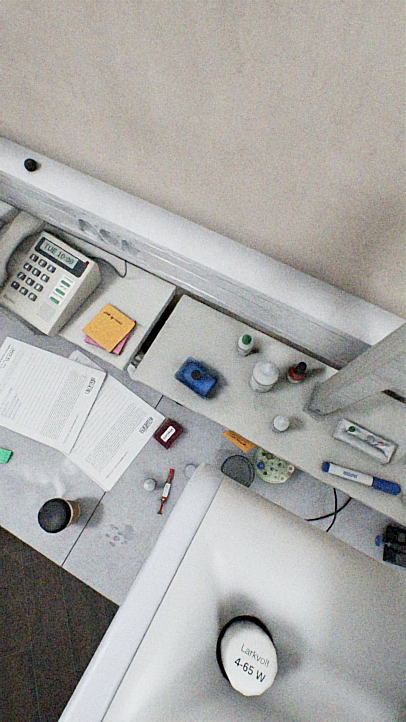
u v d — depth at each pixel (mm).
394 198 361
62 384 922
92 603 1463
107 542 807
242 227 522
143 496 839
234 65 325
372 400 707
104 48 376
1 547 1529
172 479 851
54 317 701
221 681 146
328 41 274
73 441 873
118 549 802
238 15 289
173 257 573
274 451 675
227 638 146
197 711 141
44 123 539
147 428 887
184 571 162
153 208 580
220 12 293
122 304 752
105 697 140
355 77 286
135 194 584
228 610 157
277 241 510
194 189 502
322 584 164
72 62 413
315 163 371
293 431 687
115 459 864
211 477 189
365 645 155
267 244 527
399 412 699
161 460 866
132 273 776
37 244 729
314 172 381
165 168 493
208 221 550
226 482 192
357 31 260
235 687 135
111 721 138
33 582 1487
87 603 1463
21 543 1535
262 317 599
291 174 398
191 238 561
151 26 331
